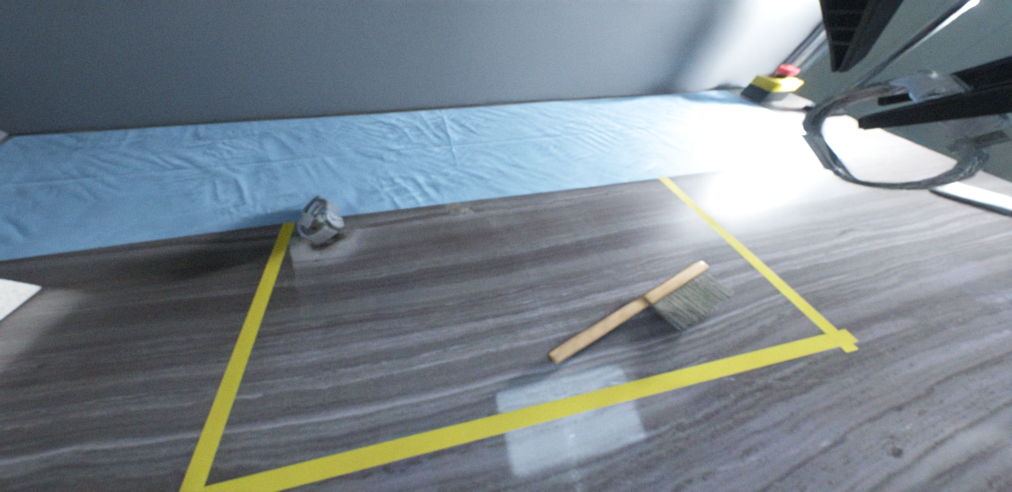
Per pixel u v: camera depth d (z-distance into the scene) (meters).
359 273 0.287
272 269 0.288
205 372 0.220
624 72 0.580
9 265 0.283
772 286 0.289
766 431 0.203
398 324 0.251
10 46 0.359
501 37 0.468
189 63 0.414
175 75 0.424
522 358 0.234
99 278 0.276
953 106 0.100
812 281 0.295
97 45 0.375
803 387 0.224
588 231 0.337
